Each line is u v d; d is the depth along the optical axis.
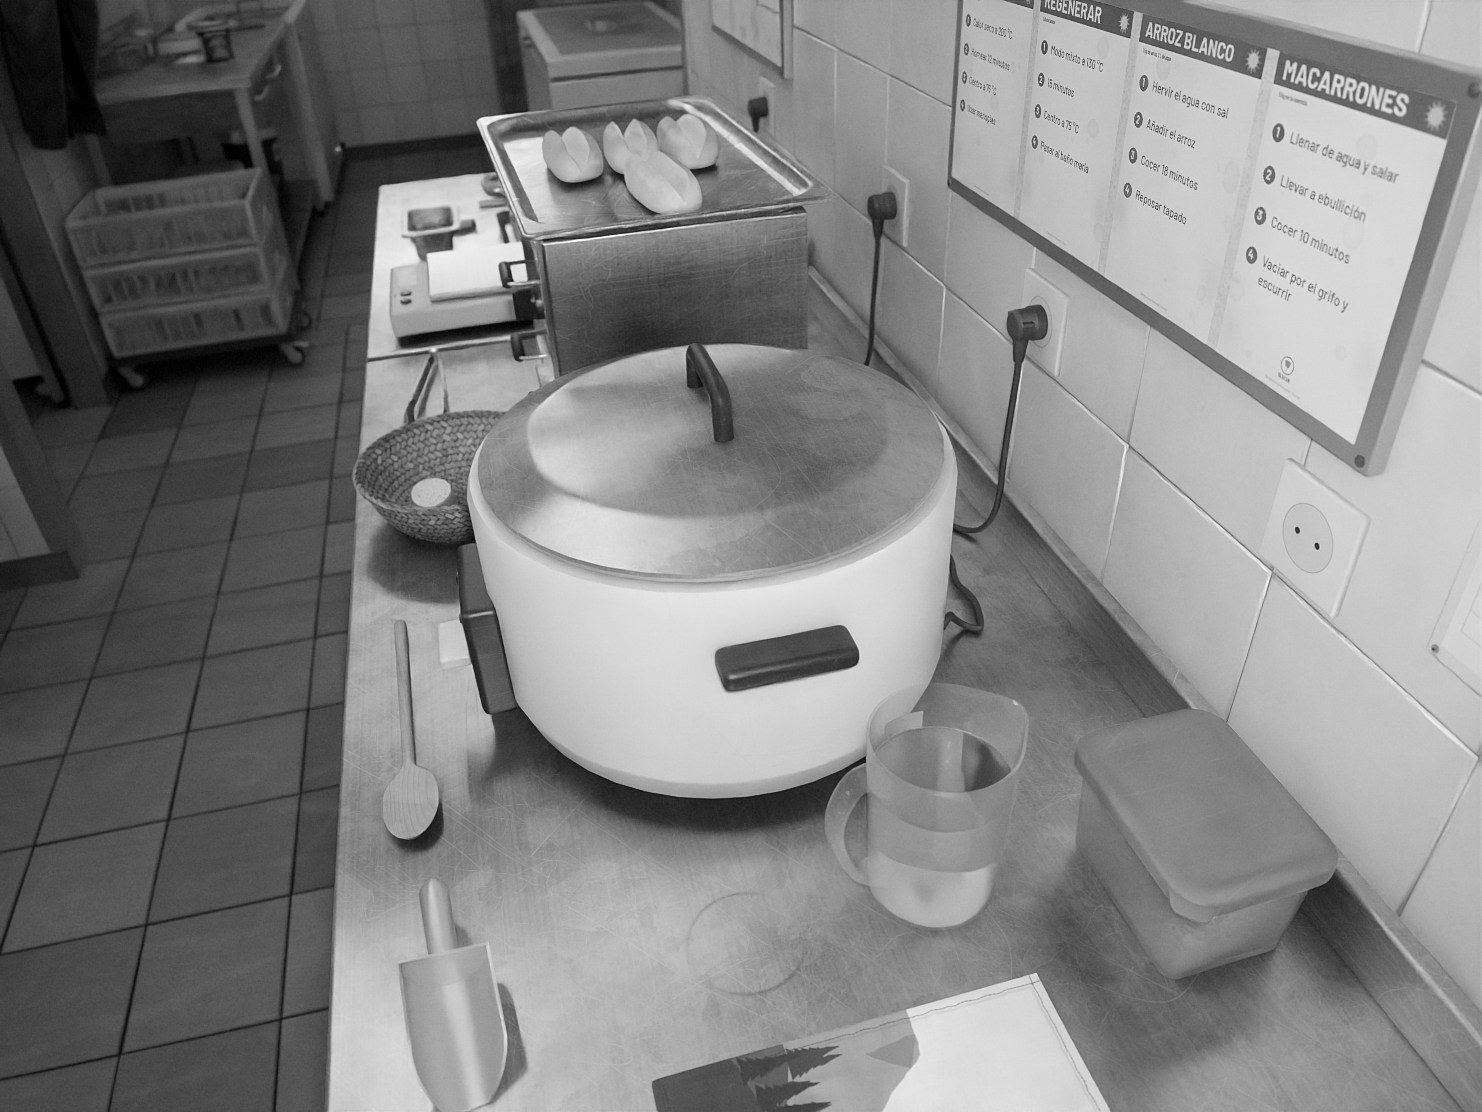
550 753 0.949
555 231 1.039
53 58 3.045
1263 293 0.732
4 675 2.452
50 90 3.079
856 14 1.400
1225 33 0.720
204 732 2.279
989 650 1.043
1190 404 0.861
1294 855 0.704
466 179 2.455
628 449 0.846
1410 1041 0.692
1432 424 0.631
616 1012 0.741
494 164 1.252
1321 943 0.762
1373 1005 0.720
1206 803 0.744
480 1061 0.710
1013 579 1.135
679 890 0.824
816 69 1.591
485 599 0.888
